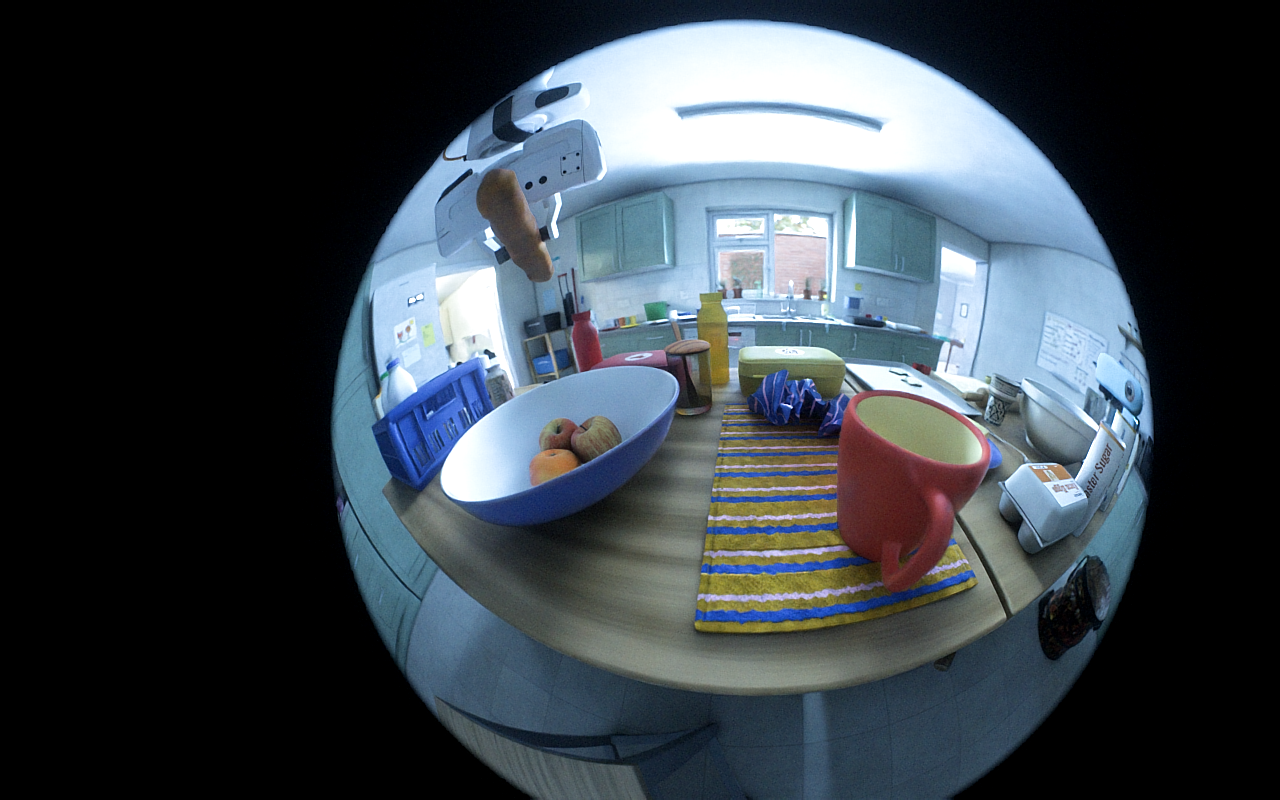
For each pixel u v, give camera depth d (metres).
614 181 1.241
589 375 0.332
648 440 0.180
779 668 0.112
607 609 0.140
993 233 1.162
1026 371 1.459
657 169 1.222
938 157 0.565
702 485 0.259
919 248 1.537
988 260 1.563
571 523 0.206
